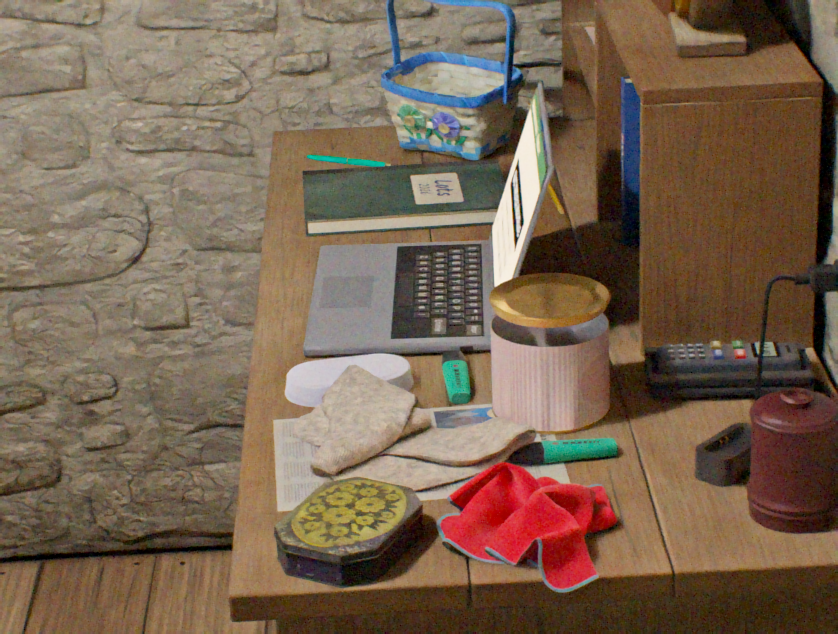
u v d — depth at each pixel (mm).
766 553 1940
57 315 3362
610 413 2229
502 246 2512
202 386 3422
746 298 2336
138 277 3351
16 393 3410
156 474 3487
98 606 3380
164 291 3357
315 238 2753
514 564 1935
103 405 3438
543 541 1903
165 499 3503
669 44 2392
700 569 1919
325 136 3156
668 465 2112
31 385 3414
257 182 3286
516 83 3008
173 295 3359
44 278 3335
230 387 3426
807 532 1972
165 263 3343
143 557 3523
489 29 3198
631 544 1966
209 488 3497
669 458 2126
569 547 1925
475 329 2409
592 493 1988
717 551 1947
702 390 2242
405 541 1964
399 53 3064
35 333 3374
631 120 2613
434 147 3031
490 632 1970
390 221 2763
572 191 2884
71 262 3326
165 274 3350
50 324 3368
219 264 3348
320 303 2502
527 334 2275
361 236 2754
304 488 2096
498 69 3060
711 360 2252
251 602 1912
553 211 2814
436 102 2960
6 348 3391
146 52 3198
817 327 2412
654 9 2539
